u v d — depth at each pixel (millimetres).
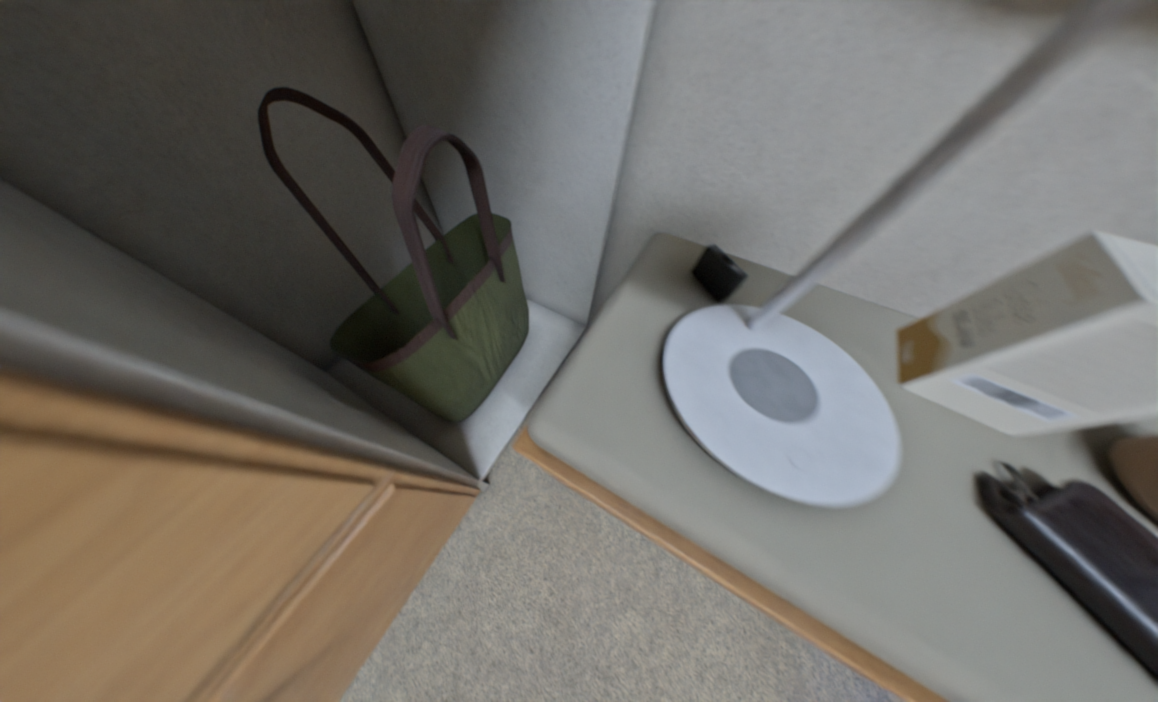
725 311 258
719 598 503
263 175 410
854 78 250
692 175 371
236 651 166
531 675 442
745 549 171
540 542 540
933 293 335
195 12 308
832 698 440
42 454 71
